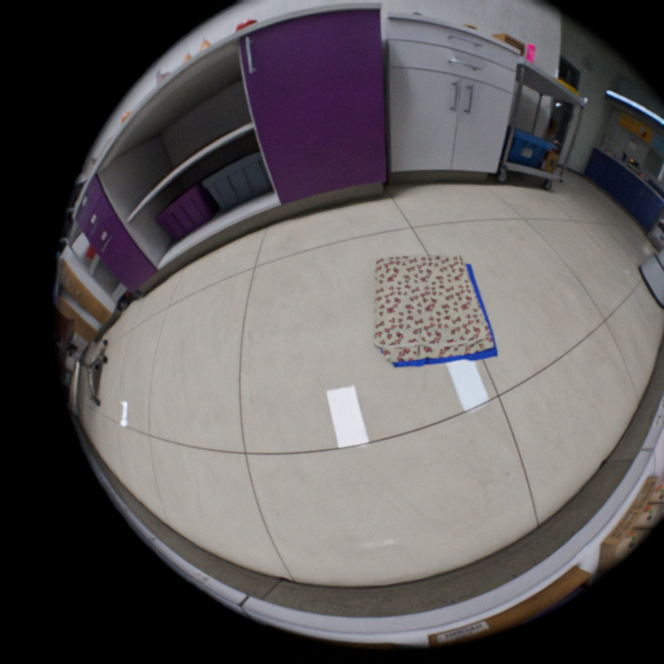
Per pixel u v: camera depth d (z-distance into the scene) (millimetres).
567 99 401
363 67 285
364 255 592
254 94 242
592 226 849
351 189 748
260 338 441
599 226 881
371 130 502
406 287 499
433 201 790
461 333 428
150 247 441
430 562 151
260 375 387
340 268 565
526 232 689
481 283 528
